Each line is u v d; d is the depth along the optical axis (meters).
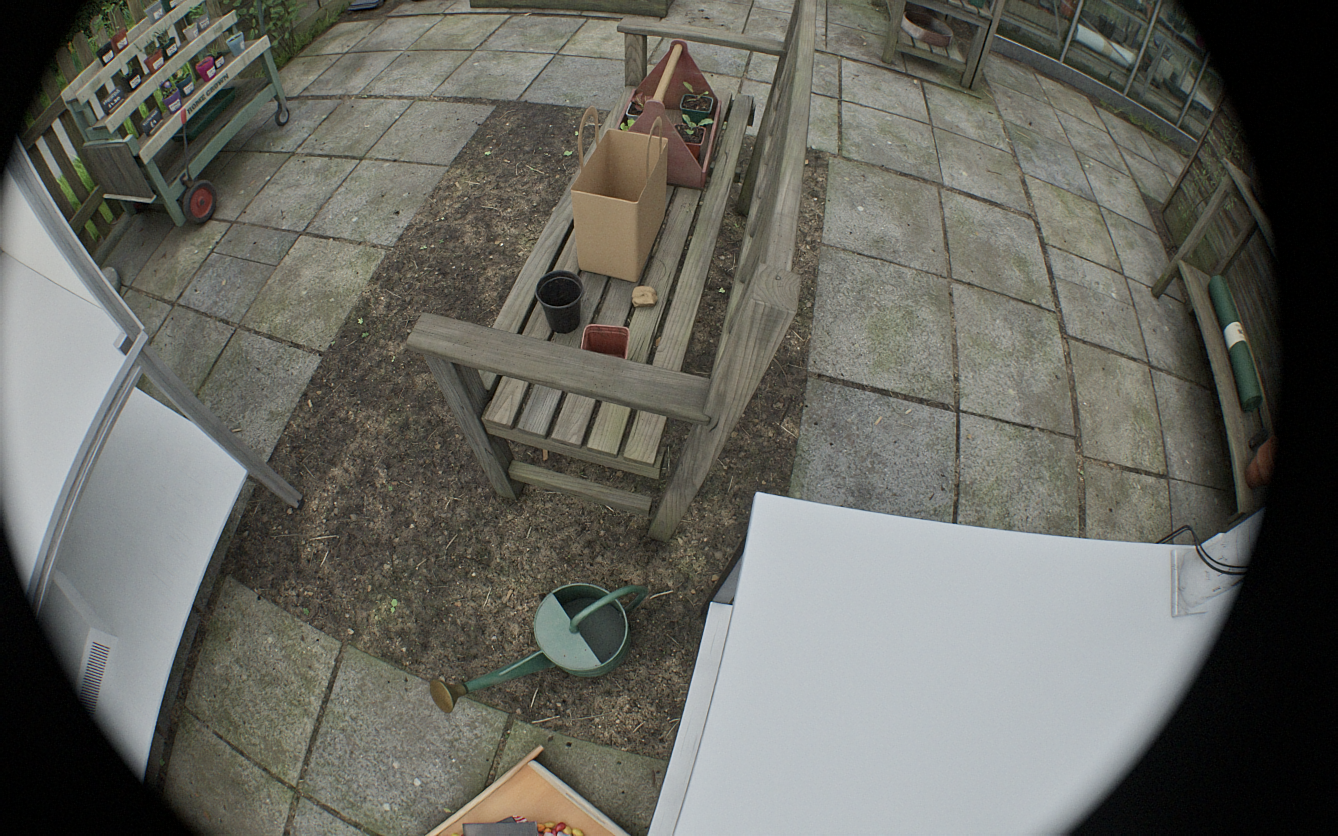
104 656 0.819
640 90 1.532
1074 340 1.673
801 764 0.497
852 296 1.763
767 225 0.734
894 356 1.637
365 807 0.939
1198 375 1.564
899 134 2.285
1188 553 0.541
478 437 1.130
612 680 1.168
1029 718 0.485
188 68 2.872
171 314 1.765
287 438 1.497
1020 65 2.934
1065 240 1.957
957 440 1.484
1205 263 1.707
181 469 1.175
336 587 1.266
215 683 1.064
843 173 2.104
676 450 1.490
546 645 1.042
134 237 2.055
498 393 1.071
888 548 0.636
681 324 1.155
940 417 1.520
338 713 1.076
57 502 0.576
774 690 0.550
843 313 1.725
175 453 1.199
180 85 1.749
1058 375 1.588
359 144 2.269
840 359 1.633
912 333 1.684
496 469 1.256
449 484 1.436
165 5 1.699
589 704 1.135
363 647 1.184
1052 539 0.619
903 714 0.518
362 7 3.196
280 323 1.727
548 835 0.906
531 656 1.046
